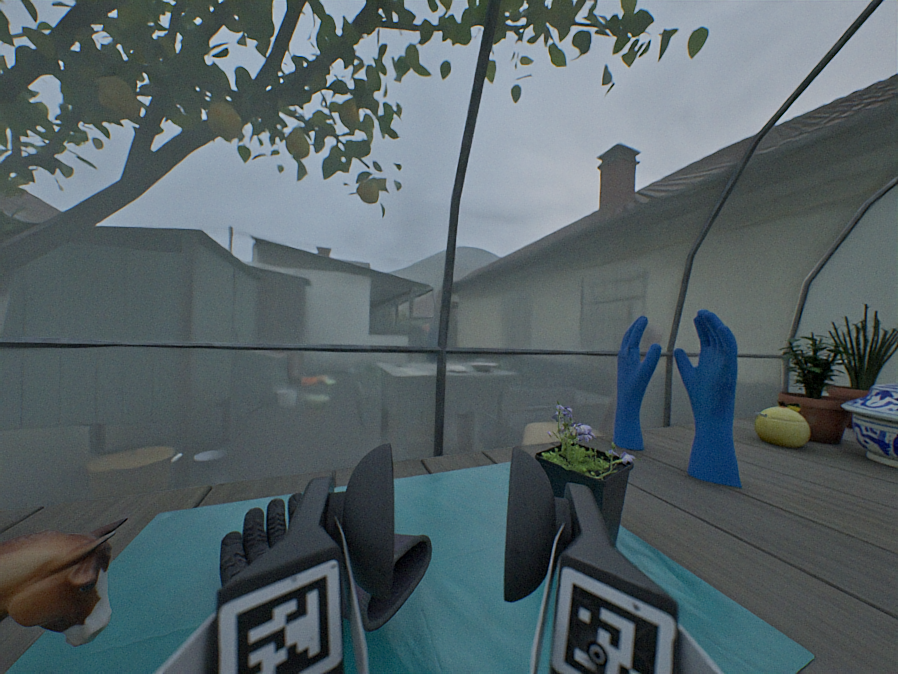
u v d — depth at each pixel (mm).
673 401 1150
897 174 1182
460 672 217
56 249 479
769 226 1121
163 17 438
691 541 374
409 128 614
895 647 245
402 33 538
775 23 685
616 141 757
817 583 312
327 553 57
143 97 471
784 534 394
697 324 587
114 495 528
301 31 491
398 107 590
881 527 416
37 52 419
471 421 812
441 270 742
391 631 246
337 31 506
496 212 759
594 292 915
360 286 668
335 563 57
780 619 269
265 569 51
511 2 569
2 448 479
